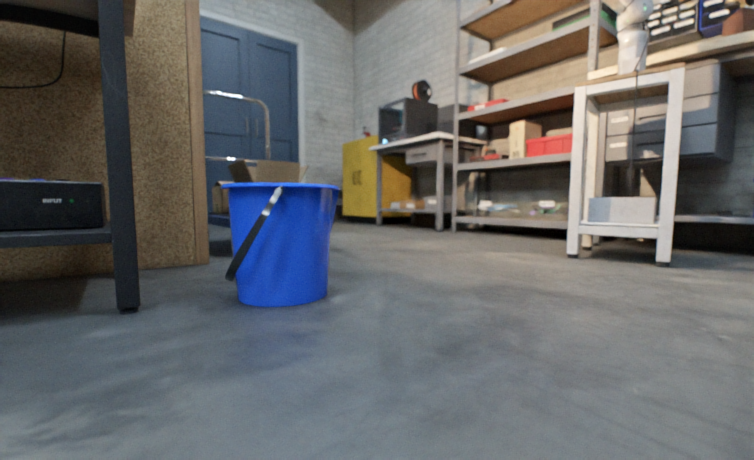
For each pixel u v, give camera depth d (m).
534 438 0.334
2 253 0.952
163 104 1.154
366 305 0.770
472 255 1.505
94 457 0.305
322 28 4.199
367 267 1.221
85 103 1.035
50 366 0.474
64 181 0.709
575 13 2.109
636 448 0.319
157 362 0.490
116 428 0.346
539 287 0.935
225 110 3.633
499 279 1.033
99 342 0.558
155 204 1.162
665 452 0.313
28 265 0.987
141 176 1.132
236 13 3.610
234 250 0.782
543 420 0.361
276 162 1.545
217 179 3.638
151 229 1.160
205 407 0.383
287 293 0.756
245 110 3.740
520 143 2.351
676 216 1.571
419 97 3.174
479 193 2.994
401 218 3.683
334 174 4.450
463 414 0.372
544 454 0.312
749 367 0.473
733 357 0.506
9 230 0.691
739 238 1.765
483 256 1.477
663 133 1.593
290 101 4.038
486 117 2.686
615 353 0.523
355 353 0.524
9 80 0.933
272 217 0.726
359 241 2.034
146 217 1.149
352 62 4.482
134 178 1.122
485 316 0.696
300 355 0.516
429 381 0.442
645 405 0.388
